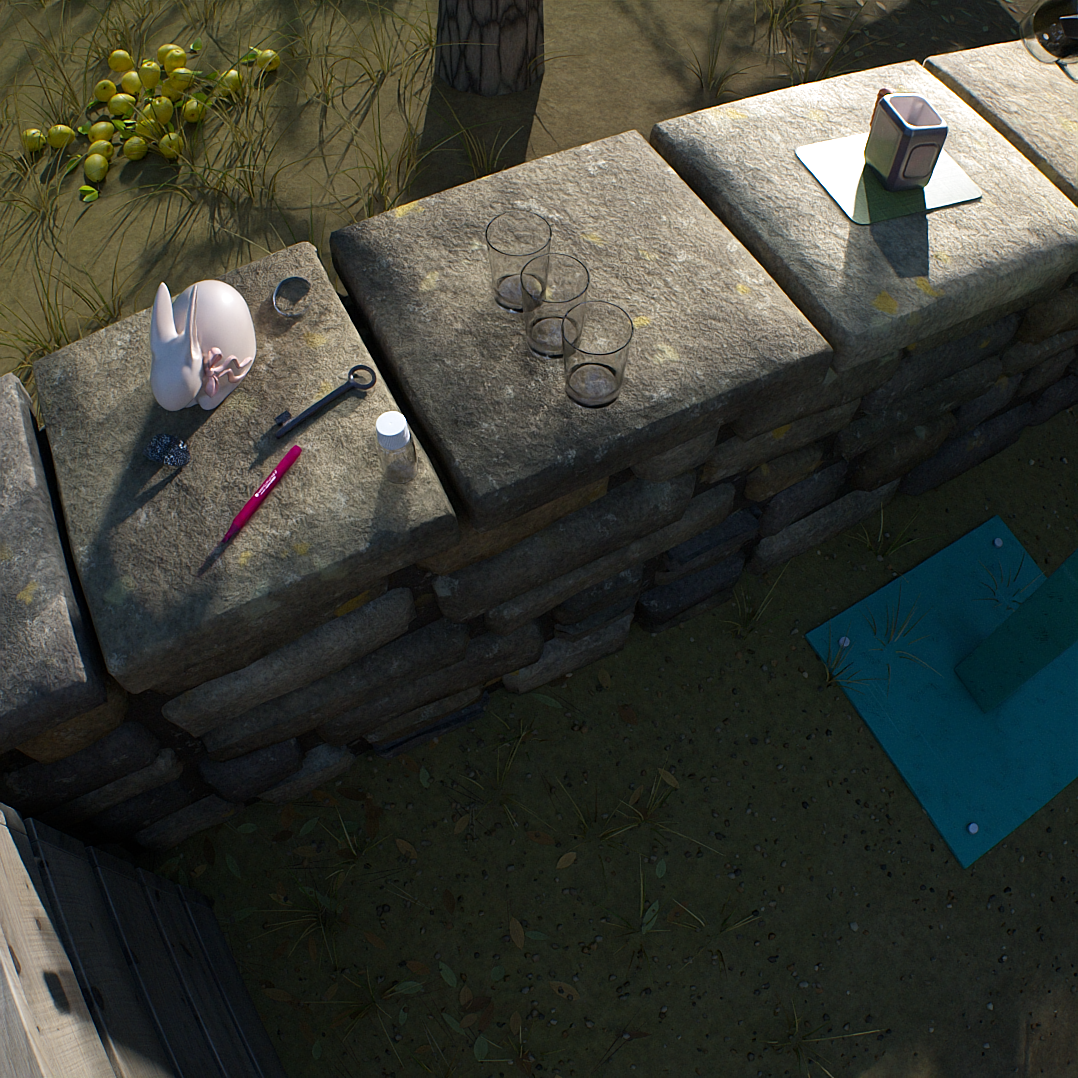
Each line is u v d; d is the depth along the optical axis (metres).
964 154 1.240
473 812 1.528
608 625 1.555
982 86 1.331
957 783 1.528
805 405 1.190
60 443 1.003
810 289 1.104
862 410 1.371
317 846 1.495
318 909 1.450
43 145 2.322
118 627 0.900
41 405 1.029
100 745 1.068
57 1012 0.726
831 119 1.263
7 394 1.037
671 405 1.021
